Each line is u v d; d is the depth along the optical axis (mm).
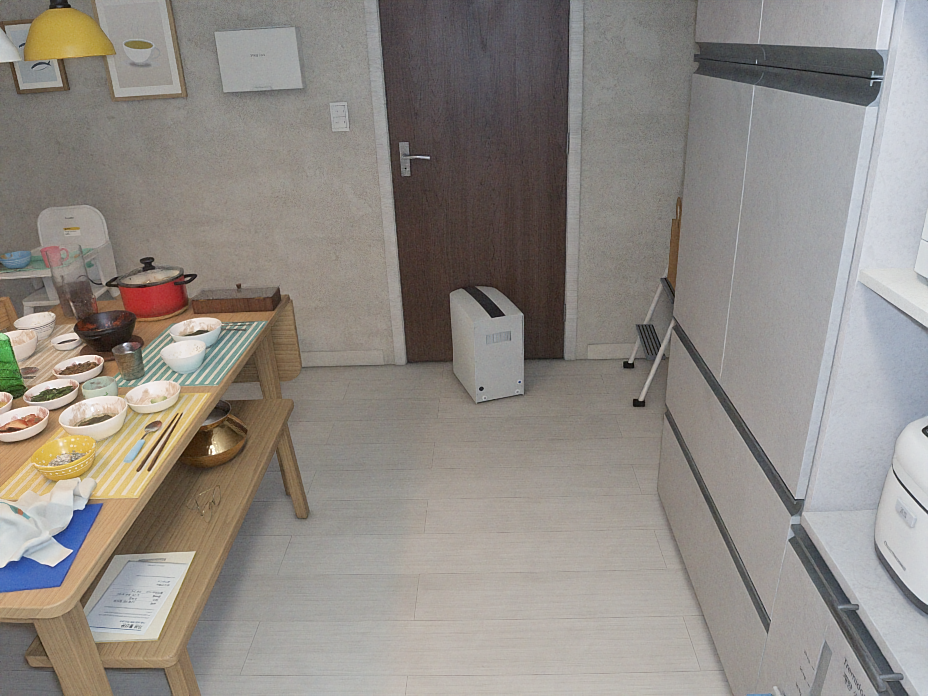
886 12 904
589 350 3451
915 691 865
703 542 1792
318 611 2003
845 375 1106
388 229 3215
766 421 1358
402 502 2466
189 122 3046
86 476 1355
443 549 2230
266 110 3019
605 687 1728
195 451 1847
